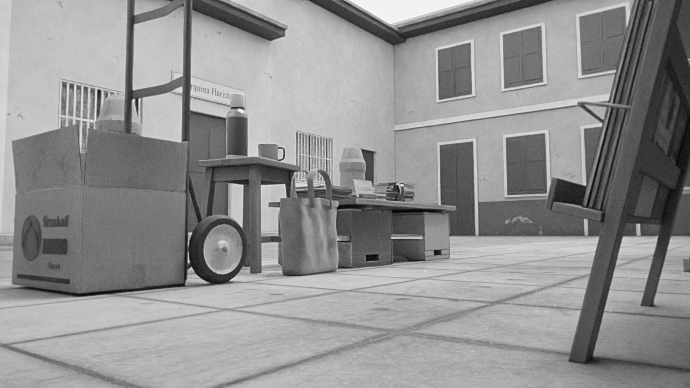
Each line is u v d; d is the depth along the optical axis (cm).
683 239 767.9
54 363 62.2
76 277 125.9
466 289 137.3
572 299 116.6
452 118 1502.9
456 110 1503.5
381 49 1590.1
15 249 148.2
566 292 129.6
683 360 62.0
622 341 72.7
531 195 1355.1
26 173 145.4
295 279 168.2
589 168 1270.4
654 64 58.1
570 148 1308.4
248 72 1146.7
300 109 1278.3
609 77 1263.5
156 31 967.3
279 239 221.2
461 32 1508.3
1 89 757.1
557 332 79.3
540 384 52.7
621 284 147.6
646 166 70.0
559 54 1337.9
